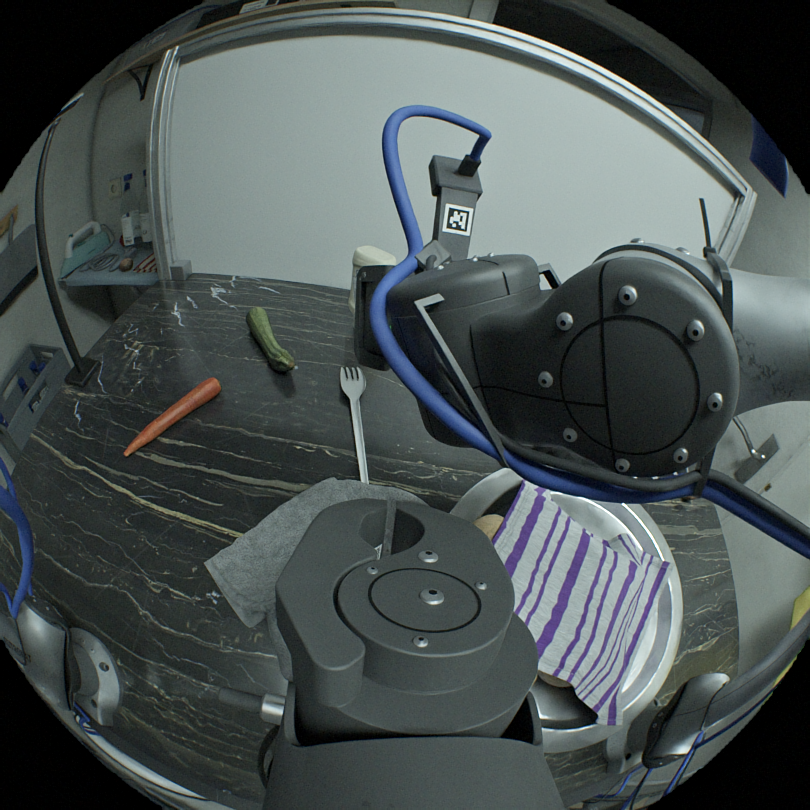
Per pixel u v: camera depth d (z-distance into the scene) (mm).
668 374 66
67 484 296
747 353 59
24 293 577
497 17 1106
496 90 367
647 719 193
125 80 359
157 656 218
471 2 355
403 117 129
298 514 347
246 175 499
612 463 91
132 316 527
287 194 534
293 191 530
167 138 397
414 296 119
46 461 300
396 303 128
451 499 412
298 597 69
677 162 371
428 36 295
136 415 393
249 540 322
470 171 208
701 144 294
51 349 696
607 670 166
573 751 209
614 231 524
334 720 51
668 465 78
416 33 290
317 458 415
